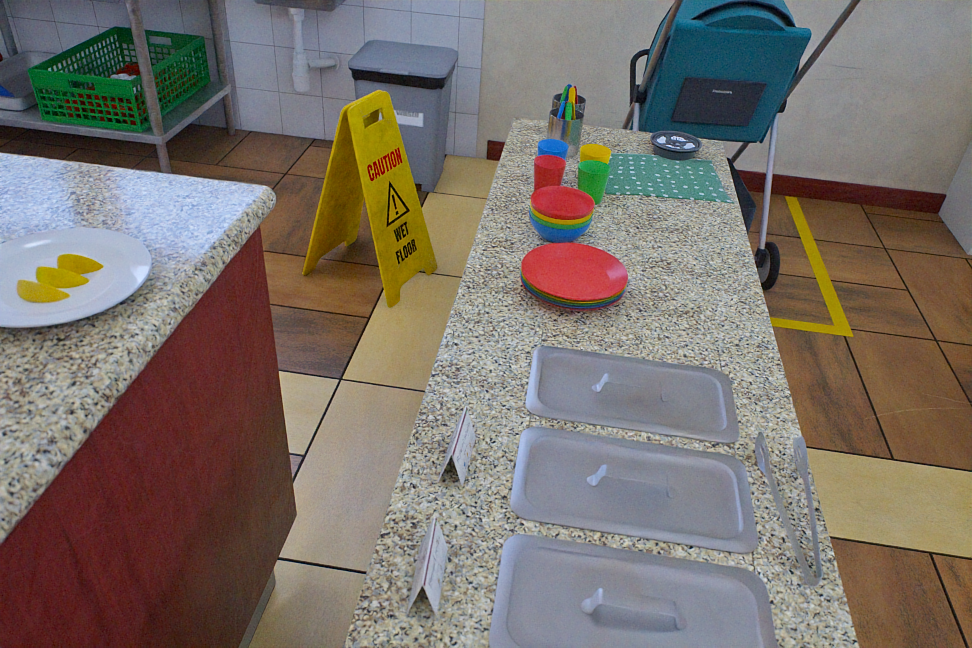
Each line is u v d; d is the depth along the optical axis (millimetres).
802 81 3054
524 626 871
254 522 1319
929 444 2101
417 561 925
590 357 1273
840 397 2240
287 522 1506
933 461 2048
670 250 1585
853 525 1851
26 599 725
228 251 1010
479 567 929
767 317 1408
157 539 972
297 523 1751
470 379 1212
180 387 978
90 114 2854
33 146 3247
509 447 1096
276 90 3391
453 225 2925
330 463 1905
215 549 1164
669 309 1408
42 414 729
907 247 3015
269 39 3261
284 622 1550
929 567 1764
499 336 1308
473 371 1228
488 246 1551
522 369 1240
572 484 1049
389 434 2000
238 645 1324
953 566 1771
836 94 3064
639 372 1256
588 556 952
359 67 2823
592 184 1688
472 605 887
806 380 2294
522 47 3135
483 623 869
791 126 3164
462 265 2696
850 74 3013
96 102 3013
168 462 973
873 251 2971
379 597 887
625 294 1440
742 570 946
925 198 3247
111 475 844
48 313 839
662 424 1158
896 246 3016
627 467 1082
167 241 996
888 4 2850
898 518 1878
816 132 3163
